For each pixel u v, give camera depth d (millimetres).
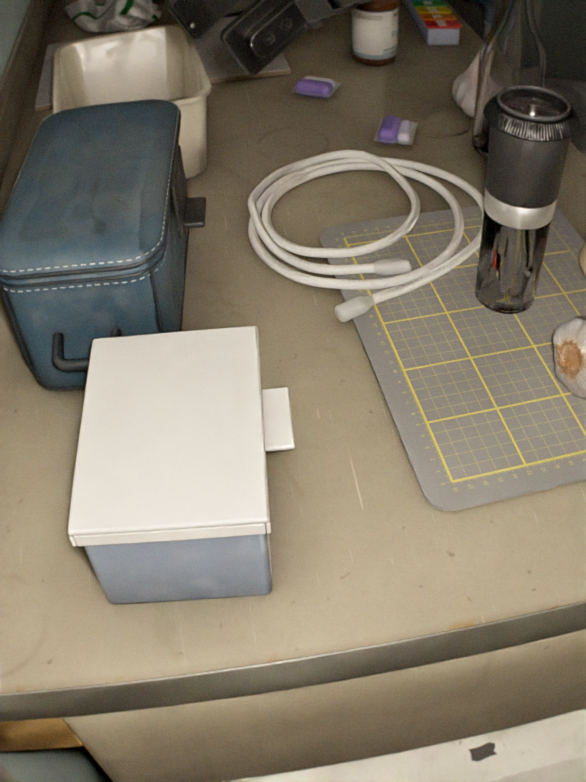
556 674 528
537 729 469
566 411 538
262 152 784
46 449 532
